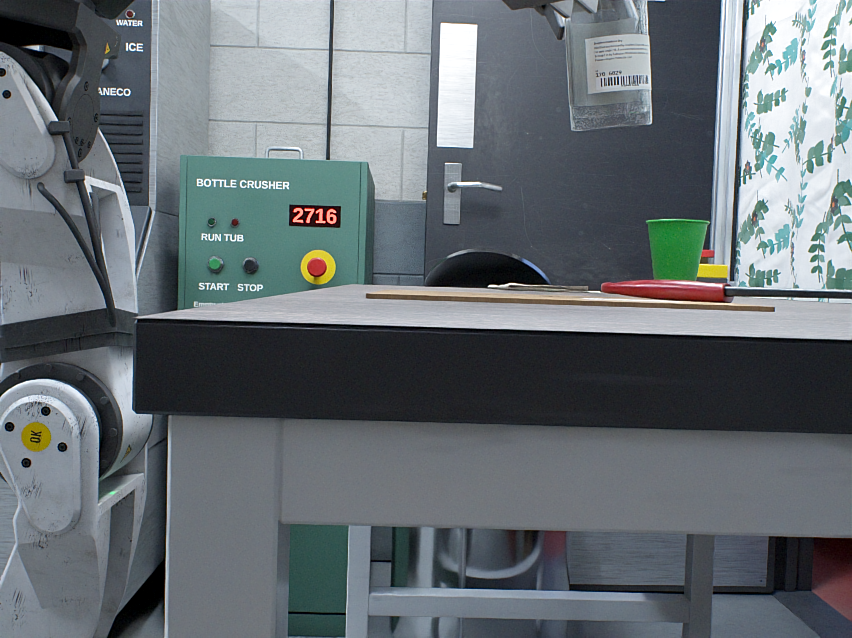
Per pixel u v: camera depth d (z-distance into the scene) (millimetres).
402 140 2403
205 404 304
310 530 1919
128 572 1033
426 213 2186
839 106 1228
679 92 2204
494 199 2192
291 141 2395
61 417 879
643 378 307
